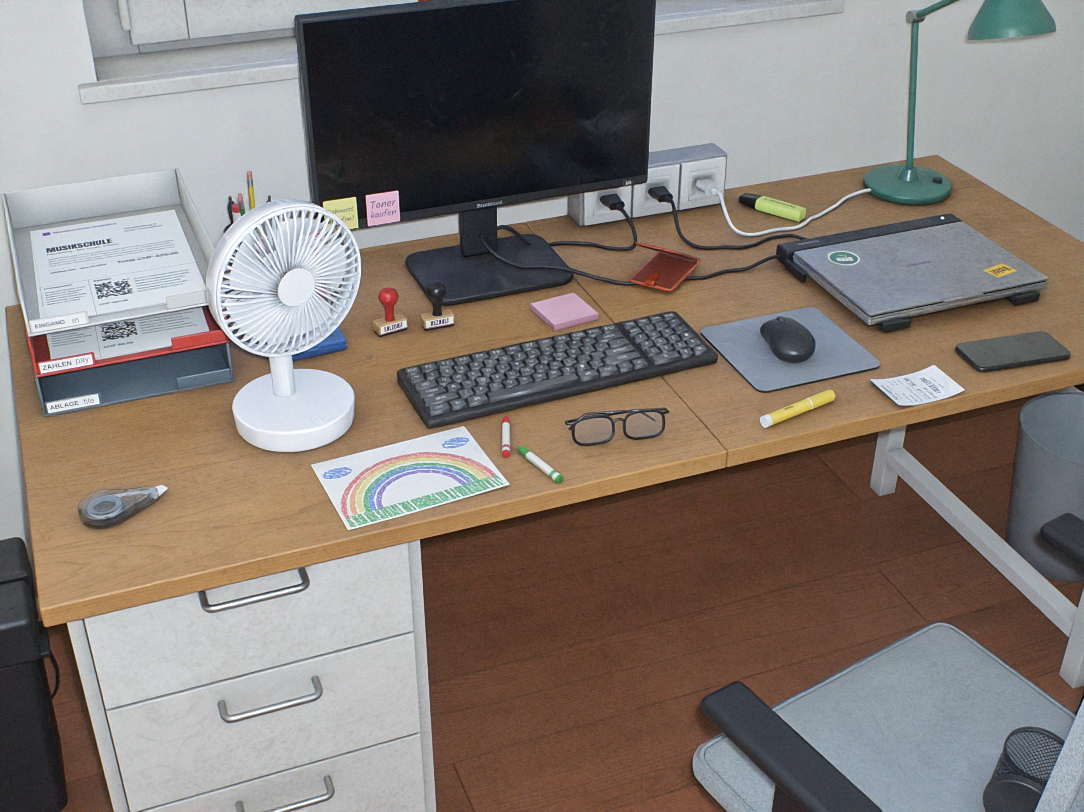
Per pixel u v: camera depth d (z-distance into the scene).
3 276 2.189
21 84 2.049
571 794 2.207
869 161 2.725
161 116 2.152
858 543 2.763
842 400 1.843
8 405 2.306
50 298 1.808
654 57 2.425
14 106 2.061
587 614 2.577
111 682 1.616
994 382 1.884
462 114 1.995
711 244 2.252
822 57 2.557
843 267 2.109
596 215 2.297
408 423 1.791
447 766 2.256
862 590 2.639
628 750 2.288
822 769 1.380
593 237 2.273
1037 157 2.887
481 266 2.154
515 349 1.908
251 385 1.805
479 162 2.046
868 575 2.678
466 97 1.984
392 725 1.828
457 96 1.978
